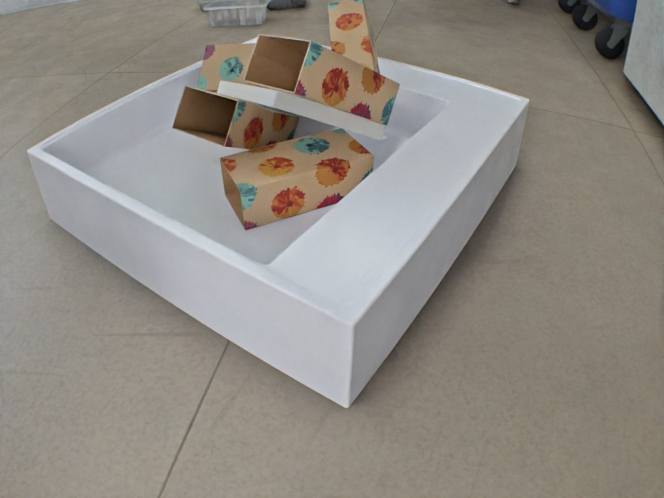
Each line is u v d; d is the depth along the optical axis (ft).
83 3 6.237
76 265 1.874
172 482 1.210
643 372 1.417
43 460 1.220
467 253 1.905
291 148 1.918
